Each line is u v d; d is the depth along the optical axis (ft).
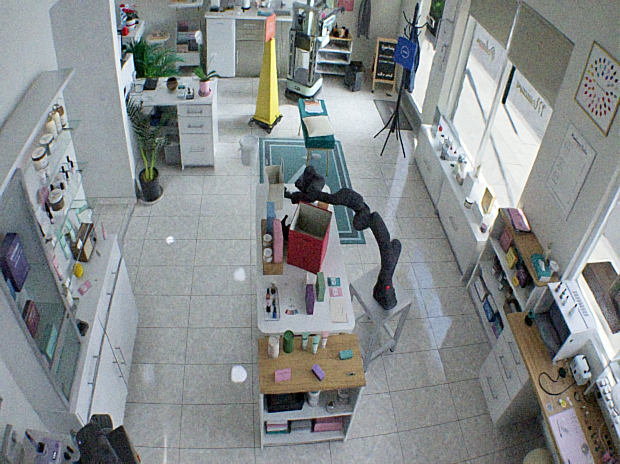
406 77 16.576
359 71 20.977
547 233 10.252
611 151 7.688
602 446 7.125
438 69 16.983
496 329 11.766
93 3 9.554
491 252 12.366
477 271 12.805
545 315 9.469
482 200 13.042
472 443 9.746
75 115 11.368
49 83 6.010
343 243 13.910
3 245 4.863
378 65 21.399
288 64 19.032
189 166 15.483
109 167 12.732
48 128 6.257
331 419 9.152
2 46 4.783
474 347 11.794
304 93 19.323
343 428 9.451
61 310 6.306
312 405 8.548
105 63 10.668
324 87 21.366
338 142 17.953
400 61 15.646
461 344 11.817
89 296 7.640
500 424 9.896
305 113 16.270
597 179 8.218
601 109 7.890
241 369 10.385
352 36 21.950
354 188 15.989
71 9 9.458
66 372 6.468
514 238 10.517
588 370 7.966
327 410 8.545
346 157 17.306
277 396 8.583
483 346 11.853
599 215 8.394
